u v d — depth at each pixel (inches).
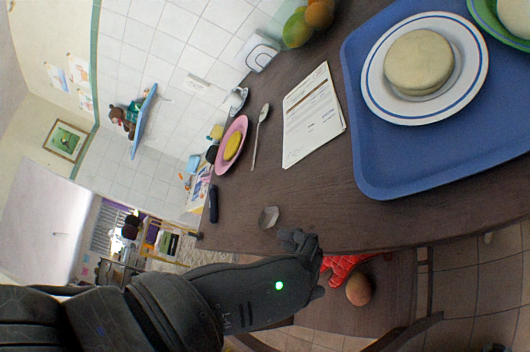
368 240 8.39
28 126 41.78
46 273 88.95
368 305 16.16
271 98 23.09
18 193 51.45
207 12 25.89
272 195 16.08
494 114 4.69
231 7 24.99
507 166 4.04
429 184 6.12
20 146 39.01
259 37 25.39
